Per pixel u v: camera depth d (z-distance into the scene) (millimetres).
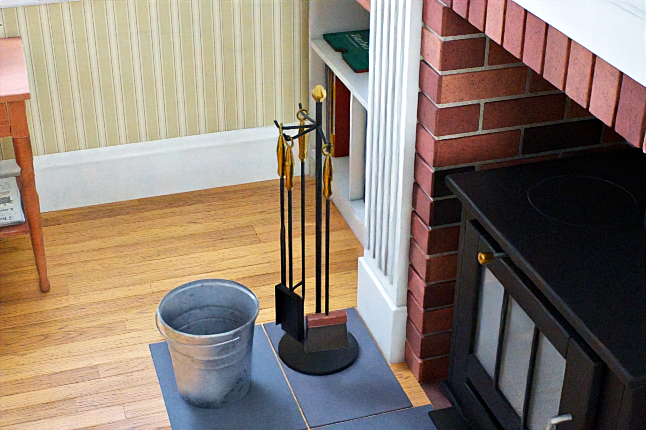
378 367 2546
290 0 3169
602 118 1510
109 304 2790
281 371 2531
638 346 1501
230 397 2402
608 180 1962
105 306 2782
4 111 2541
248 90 3274
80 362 2564
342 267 2961
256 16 3160
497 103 2162
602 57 1452
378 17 2301
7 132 2575
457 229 2294
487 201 1891
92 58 3063
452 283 2366
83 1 2971
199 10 3094
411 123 2245
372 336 2667
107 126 3184
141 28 3065
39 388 2473
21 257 3001
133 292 2842
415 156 2280
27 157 2620
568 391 1631
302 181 2461
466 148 2193
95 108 3143
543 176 1980
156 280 2896
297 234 3125
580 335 1619
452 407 2162
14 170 3140
